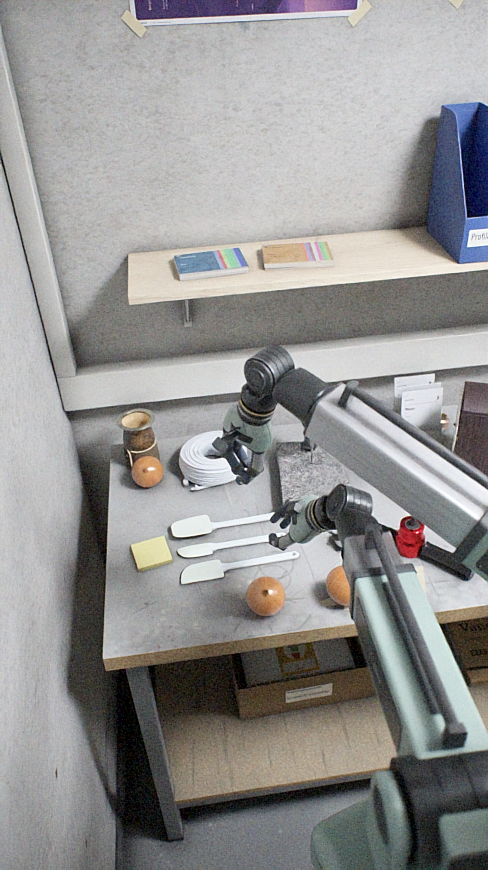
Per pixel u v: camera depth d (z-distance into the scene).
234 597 1.381
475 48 1.397
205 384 1.736
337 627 1.318
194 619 1.341
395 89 1.423
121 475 1.704
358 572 0.918
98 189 1.462
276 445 1.718
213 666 2.013
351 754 1.784
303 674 1.939
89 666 1.678
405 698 0.762
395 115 1.455
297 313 1.706
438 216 1.505
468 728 0.729
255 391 1.024
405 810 0.669
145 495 1.640
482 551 0.868
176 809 1.734
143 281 1.427
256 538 1.499
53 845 1.159
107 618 1.352
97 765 1.634
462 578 1.395
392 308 1.735
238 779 1.744
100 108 1.369
